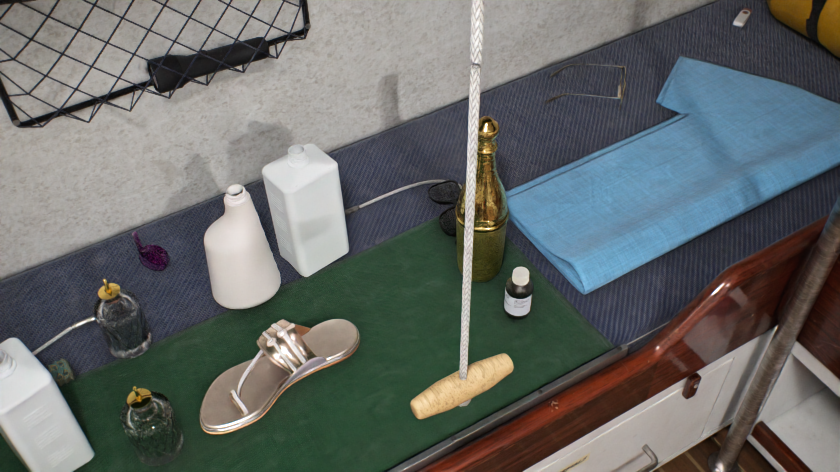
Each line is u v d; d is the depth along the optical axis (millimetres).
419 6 1460
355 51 1450
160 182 1412
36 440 1039
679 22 1793
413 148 1542
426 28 1499
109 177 1355
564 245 1361
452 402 765
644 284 1327
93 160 1321
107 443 1153
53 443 1062
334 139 1552
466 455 1136
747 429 1546
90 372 1228
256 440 1153
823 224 1276
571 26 1689
